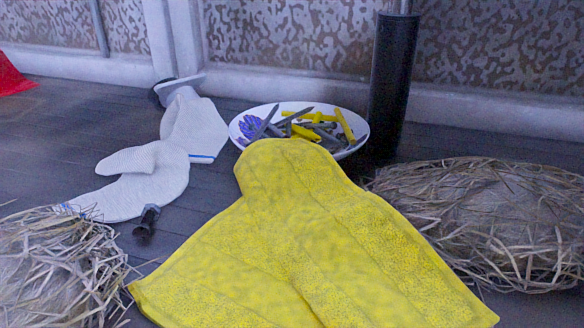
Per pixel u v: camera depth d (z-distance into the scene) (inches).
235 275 12.65
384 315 10.30
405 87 18.12
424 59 24.59
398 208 13.56
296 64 27.50
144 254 13.75
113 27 30.98
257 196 15.90
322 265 12.33
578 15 21.00
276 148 16.48
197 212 16.06
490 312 10.44
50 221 12.23
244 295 11.91
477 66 23.79
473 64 23.81
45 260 10.49
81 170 19.06
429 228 12.53
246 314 11.20
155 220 15.49
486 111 23.77
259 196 15.87
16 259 10.63
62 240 11.92
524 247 11.62
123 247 14.07
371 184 16.39
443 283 11.21
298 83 26.90
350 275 11.54
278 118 22.02
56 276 10.45
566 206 13.05
